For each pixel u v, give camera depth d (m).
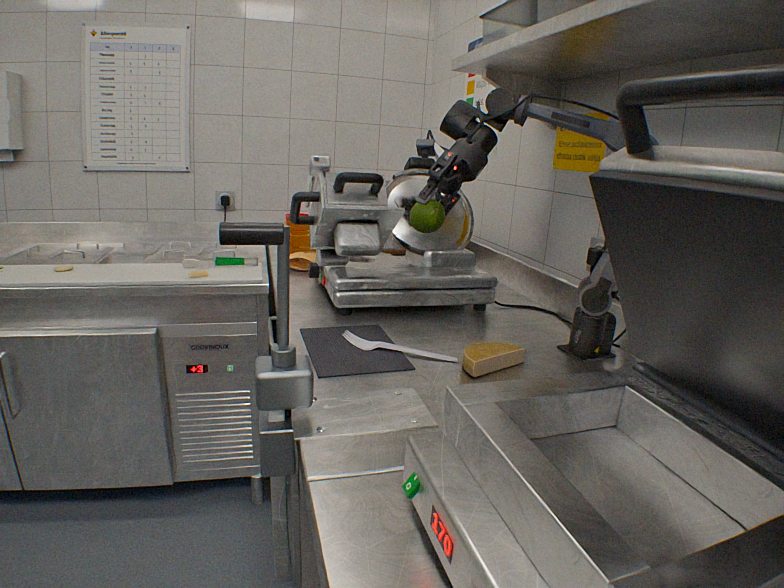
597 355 0.904
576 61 0.929
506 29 1.407
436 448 0.462
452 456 0.450
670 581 0.243
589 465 0.443
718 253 0.337
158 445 1.447
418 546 0.427
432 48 2.032
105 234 1.840
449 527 0.372
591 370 0.846
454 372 0.808
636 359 0.907
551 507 0.309
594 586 0.256
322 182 0.959
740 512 0.355
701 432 0.408
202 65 1.796
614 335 0.972
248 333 1.482
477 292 1.120
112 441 1.400
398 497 0.493
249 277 1.416
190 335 1.431
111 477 1.430
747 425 0.407
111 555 1.338
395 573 0.394
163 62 1.740
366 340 0.900
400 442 0.595
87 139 1.736
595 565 0.259
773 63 0.625
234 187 1.968
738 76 0.283
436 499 0.400
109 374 1.342
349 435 0.601
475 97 1.635
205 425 1.520
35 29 1.569
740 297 0.335
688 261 0.374
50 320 1.295
